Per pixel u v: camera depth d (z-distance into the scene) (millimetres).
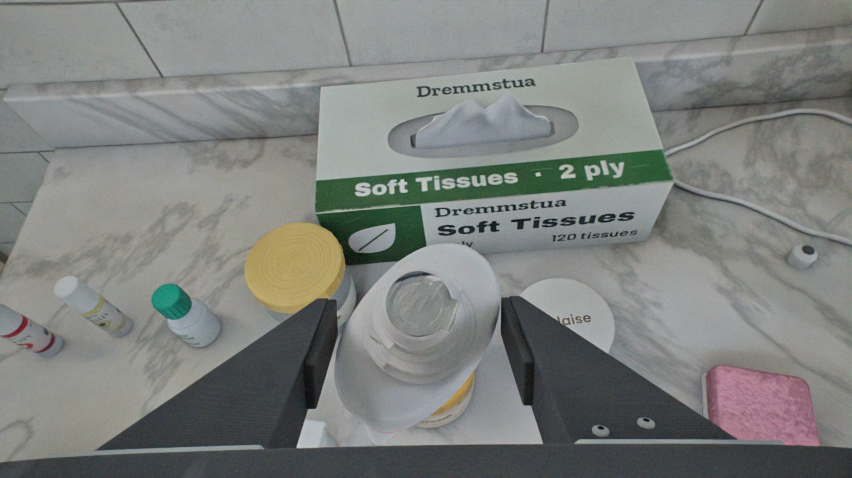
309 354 118
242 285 445
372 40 459
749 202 447
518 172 390
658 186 381
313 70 477
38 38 456
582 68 436
